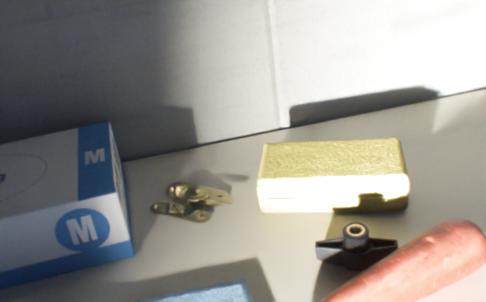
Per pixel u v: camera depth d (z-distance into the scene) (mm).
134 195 548
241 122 616
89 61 553
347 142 514
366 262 425
